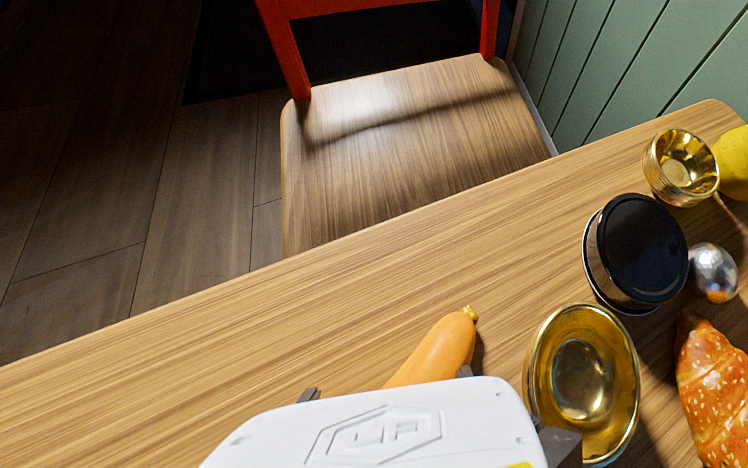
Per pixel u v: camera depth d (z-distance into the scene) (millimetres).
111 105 923
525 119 705
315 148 564
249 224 825
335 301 231
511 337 242
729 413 215
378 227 267
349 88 652
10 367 182
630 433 190
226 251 781
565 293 268
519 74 1239
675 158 355
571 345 230
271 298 225
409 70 714
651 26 634
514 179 320
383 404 126
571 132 967
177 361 197
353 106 630
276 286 229
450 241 273
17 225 725
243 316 216
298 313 223
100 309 676
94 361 190
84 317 664
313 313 225
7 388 177
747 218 354
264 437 109
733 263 279
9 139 819
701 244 293
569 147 992
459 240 275
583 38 837
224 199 846
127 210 786
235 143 936
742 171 330
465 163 610
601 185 338
